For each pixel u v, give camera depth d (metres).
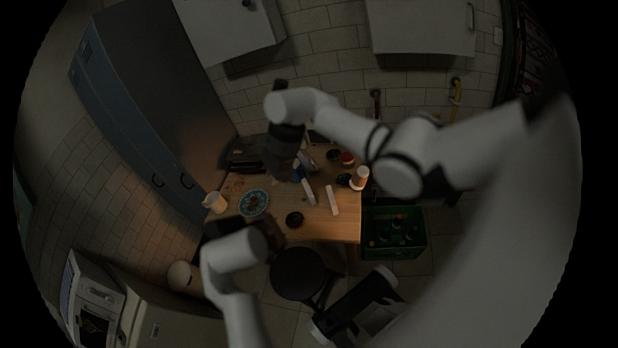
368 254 1.096
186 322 0.648
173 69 0.678
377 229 1.213
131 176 0.970
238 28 0.559
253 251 0.283
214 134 0.974
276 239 0.423
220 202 0.829
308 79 0.827
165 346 0.482
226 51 0.637
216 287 0.269
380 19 0.464
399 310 0.335
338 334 0.791
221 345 0.817
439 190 0.203
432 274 0.968
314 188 0.816
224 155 1.055
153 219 1.114
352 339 0.451
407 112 0.826
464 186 0.182
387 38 0.507
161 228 1.171
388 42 0.517
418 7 0.388
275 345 0.924
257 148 0.932
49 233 0.341
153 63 0.573
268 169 0.518
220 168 1.020
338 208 0.718
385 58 0.667
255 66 0.820
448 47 0.448
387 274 0.928
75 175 0.580
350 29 0.613
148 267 0.999
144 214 1.047
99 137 0.736
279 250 0.475
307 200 0.783
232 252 0.283
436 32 0.428
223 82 0.914
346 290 1.096
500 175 0.055
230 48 0.625
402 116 0.851
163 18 0.553
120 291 0.502
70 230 0.503
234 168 0.910
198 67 0.823
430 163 0.209
